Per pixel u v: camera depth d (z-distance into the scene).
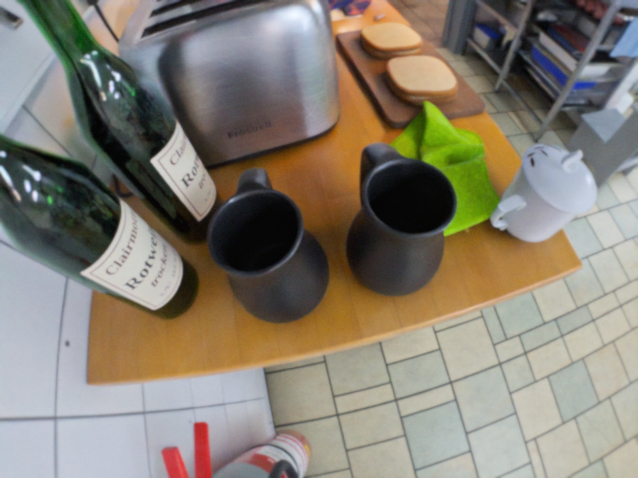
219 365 0.277
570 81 1.150
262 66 0.286
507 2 1.574
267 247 0.325
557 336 1.034
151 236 0.235
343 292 0.307
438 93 0.400
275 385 1.042
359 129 0.417
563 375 0.956
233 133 0.349
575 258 0.303
